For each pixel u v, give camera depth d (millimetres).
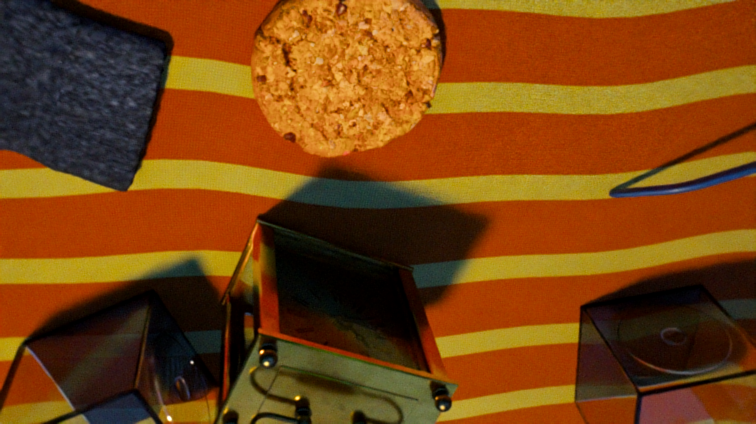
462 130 363
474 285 409
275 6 321
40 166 339
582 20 346
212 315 392
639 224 407
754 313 453
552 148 376
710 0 350
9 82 302
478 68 349
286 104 328
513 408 459
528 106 363
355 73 324
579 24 346
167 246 369
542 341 436
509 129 367
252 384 295
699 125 382
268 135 349
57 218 353
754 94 379
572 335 438
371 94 330
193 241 370
